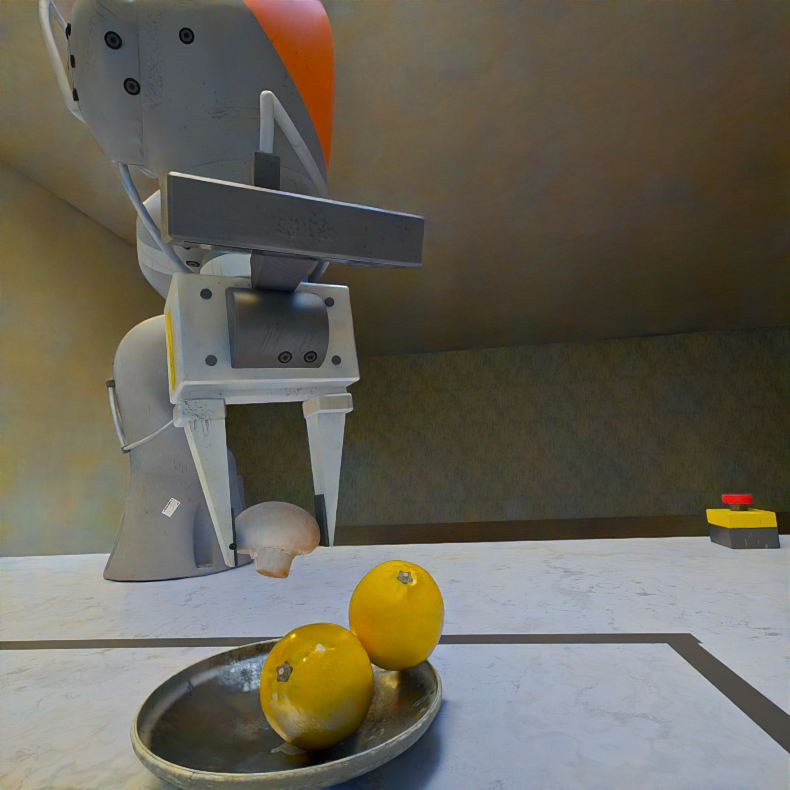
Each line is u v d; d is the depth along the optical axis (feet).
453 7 5.923
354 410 24.989
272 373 0.931
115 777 0.874
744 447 22.482
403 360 24.988
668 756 0.853
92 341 10.086
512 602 1.777
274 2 0.962
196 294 0.890
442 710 1.042
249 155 0.919
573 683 1.135
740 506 2.582
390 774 0.839
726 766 0.821
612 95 7.519
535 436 23.702
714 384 22.975
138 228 2.341
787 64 7.114
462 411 24.292
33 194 8.896
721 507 22.294
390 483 24.303
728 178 10.035
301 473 24.933
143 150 0.996
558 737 0.924
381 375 25.036
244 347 0.865
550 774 0.819
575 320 20.165
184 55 0.894
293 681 0.851
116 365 2.706
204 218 0.675
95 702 1.166
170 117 0.928
